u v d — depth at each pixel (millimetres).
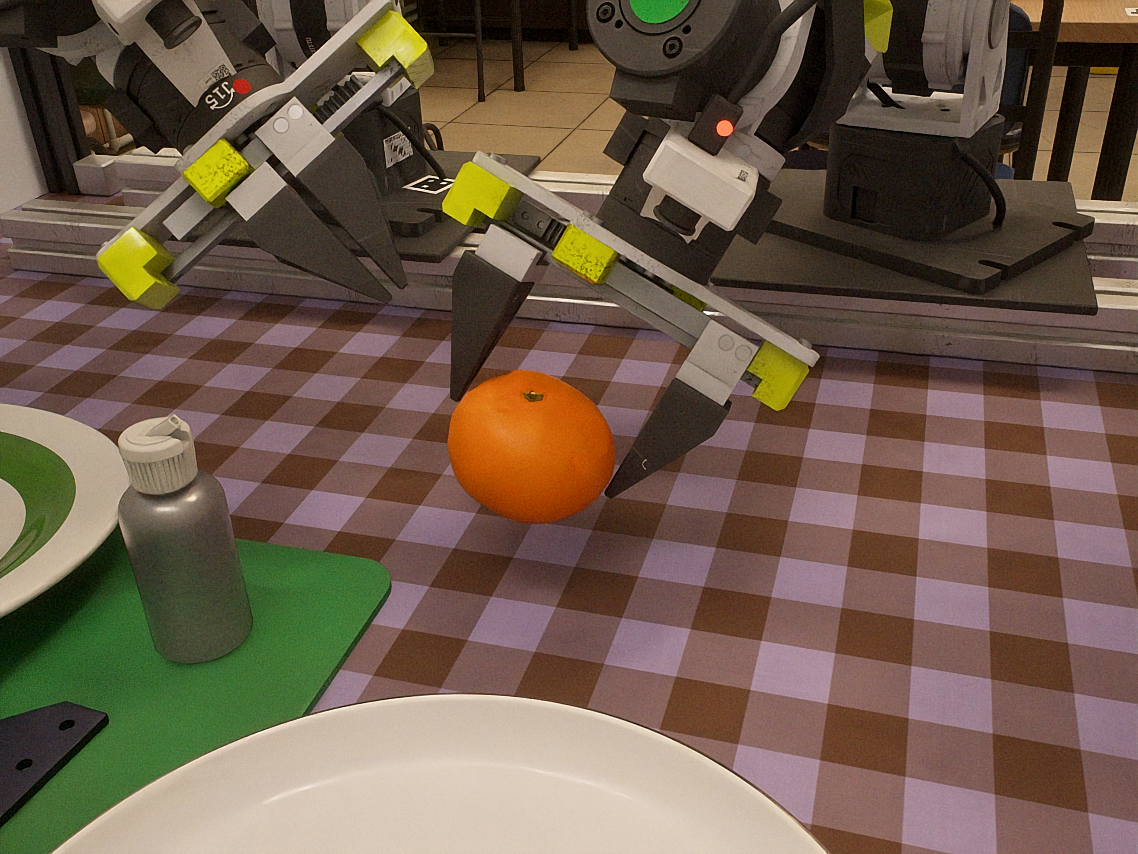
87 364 696
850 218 696
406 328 725
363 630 470
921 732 414
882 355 668
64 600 492
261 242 468
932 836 375
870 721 419
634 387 646
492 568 506
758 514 534
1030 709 422
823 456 576
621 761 382
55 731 419
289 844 370
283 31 719
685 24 377
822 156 1903
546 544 520
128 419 635
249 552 516
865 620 467
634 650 456
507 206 478
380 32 488
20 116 945
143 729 424
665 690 436
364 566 504
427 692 440
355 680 447
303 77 480
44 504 529
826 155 1906
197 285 791
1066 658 444
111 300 779
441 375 667
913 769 399
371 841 370
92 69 2644
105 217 815
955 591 481
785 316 681
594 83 4324
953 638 456
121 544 525
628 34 386
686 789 370
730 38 376
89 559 516
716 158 395
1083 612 467
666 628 467
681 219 403
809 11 409
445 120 3957
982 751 405
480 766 391
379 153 761
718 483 558
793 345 460
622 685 439
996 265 640
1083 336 640
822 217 710
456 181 468
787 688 435
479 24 4053
